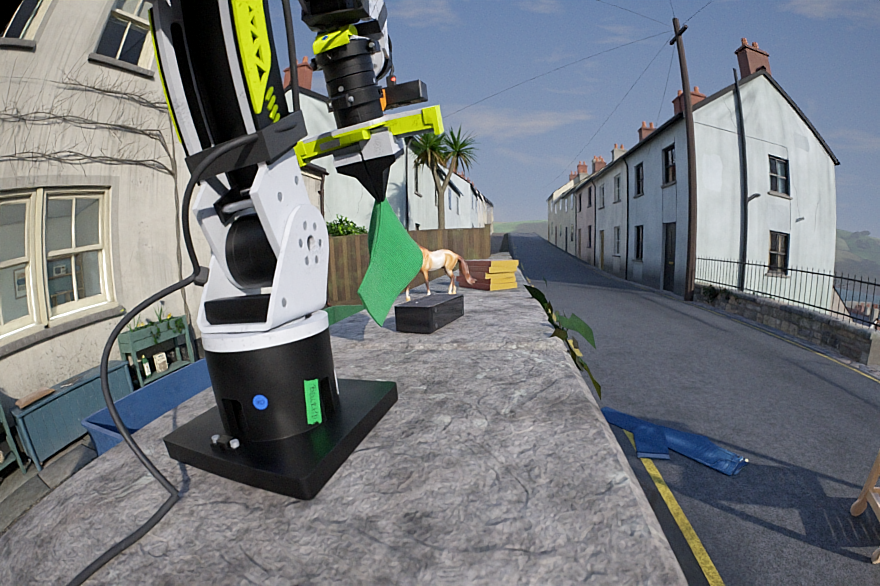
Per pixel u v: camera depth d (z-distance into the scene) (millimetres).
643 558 124
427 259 836
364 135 316
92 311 1724
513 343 474
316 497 162
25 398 835
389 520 151
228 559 109
